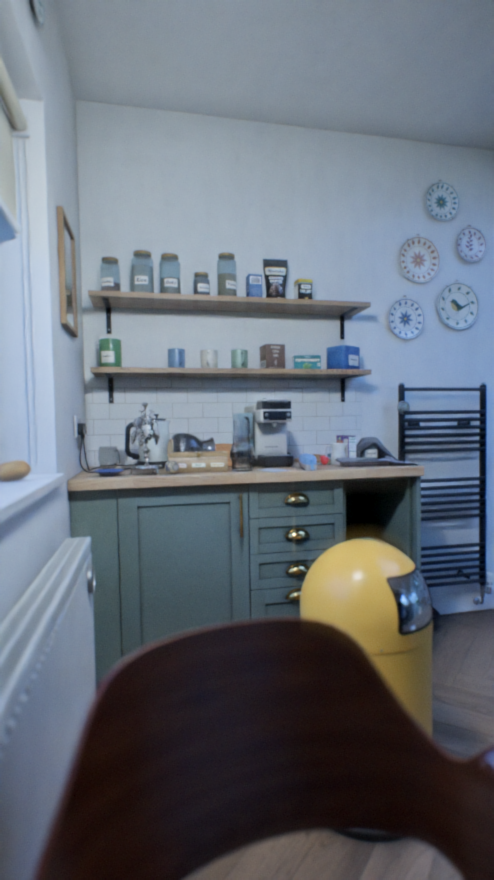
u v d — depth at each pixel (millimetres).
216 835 673
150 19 1895
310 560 2067
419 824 705
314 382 2652
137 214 2426
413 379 2790
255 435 2280
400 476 2085
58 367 1701
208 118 2482
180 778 663
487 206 2848
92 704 607
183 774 667
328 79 2240
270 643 755
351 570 1369
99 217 2388
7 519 1047
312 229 2625
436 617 2668
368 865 1249
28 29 1377
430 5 1853
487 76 2238
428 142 2752
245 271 2555
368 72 2200
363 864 1252
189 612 1964
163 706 670
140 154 2418
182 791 661
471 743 1717
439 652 2402
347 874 1225
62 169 1904
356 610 1315
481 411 2773
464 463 2883
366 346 2719
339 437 2389
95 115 2366
